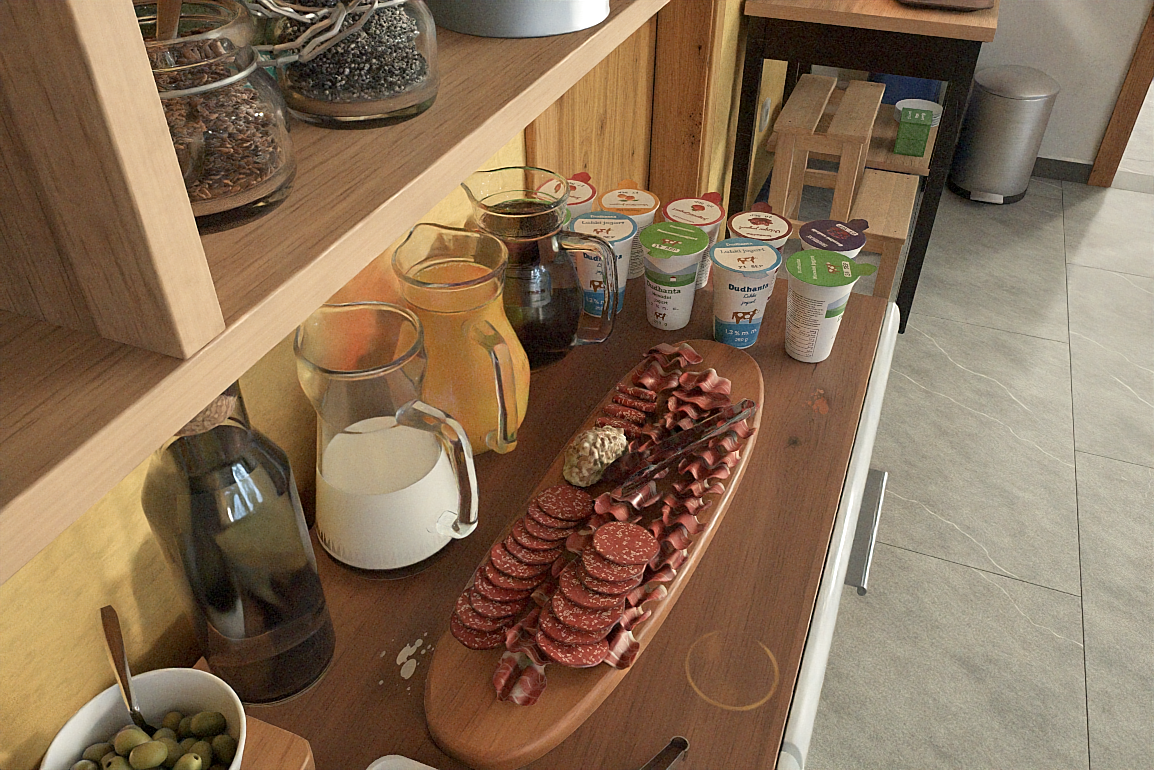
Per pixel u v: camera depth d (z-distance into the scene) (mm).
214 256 304
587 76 1603
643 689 646
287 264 300
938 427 2125
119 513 640
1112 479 1988
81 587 623
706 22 1866
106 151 220
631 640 650
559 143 1552
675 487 755
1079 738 1502
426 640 679
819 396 910
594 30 500
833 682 1585
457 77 441
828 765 1464
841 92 2526
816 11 2032
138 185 227
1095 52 2919
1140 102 2939
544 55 467
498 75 443
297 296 298
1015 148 2904
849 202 2343
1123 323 2469
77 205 236
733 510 785
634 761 603
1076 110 3036
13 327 271
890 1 2076
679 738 606
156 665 715
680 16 1879
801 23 2079
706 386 869
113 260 244
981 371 2297
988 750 1485
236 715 552
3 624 570
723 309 944
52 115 220
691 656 668
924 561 1802
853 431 868
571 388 920
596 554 687
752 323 951
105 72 211
